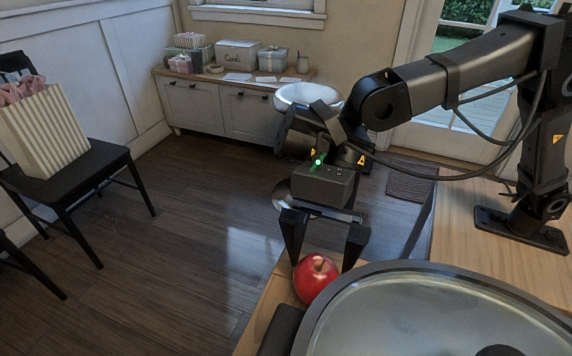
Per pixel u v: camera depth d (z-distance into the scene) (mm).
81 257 1360
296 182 324
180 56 1832
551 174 441
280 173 1923
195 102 1960
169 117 2129
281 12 1785
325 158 398
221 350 1059
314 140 364
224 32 2032
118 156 1256
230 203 1690
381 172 1957
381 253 1431
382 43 1717
